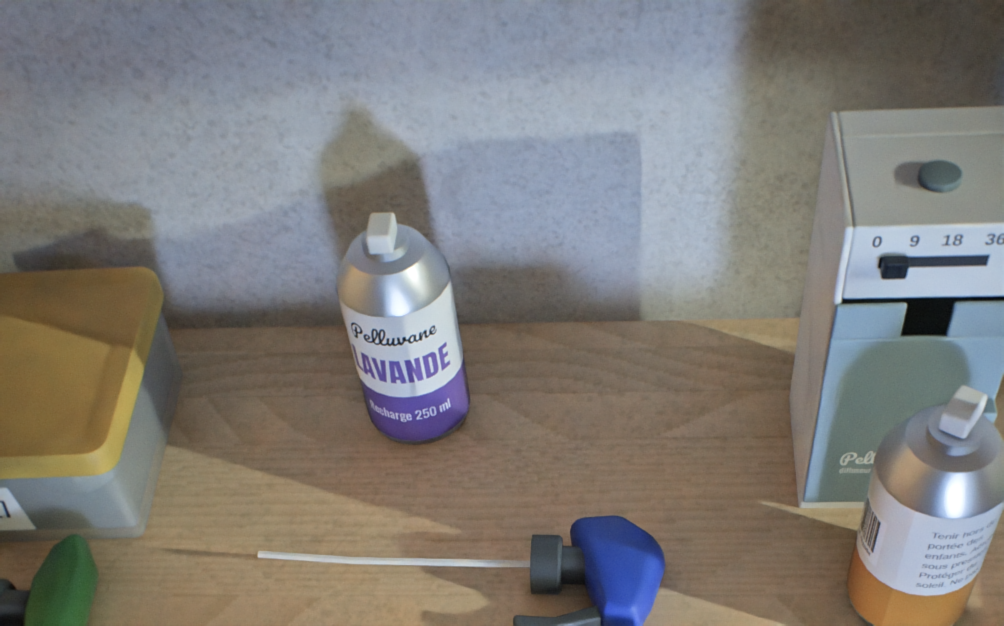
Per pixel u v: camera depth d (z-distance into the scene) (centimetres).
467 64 68.6
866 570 64.0
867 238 55.9
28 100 71.7
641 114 70.7
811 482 69.3
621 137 72.0
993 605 67.3
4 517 71.8
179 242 79.8
